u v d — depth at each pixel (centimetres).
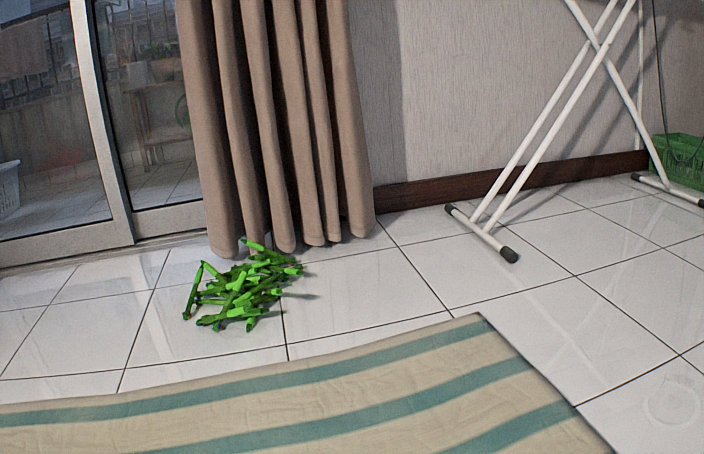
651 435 42.4
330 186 99.1
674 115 139.6
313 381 61.5
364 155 102.7
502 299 77.6
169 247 116.4
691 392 46.7
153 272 102.7
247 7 80.8
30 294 95.2
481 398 54.4
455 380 58.6
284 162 111.2
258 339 73.7
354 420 53.8
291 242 100.5
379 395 57.7
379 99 114.4
